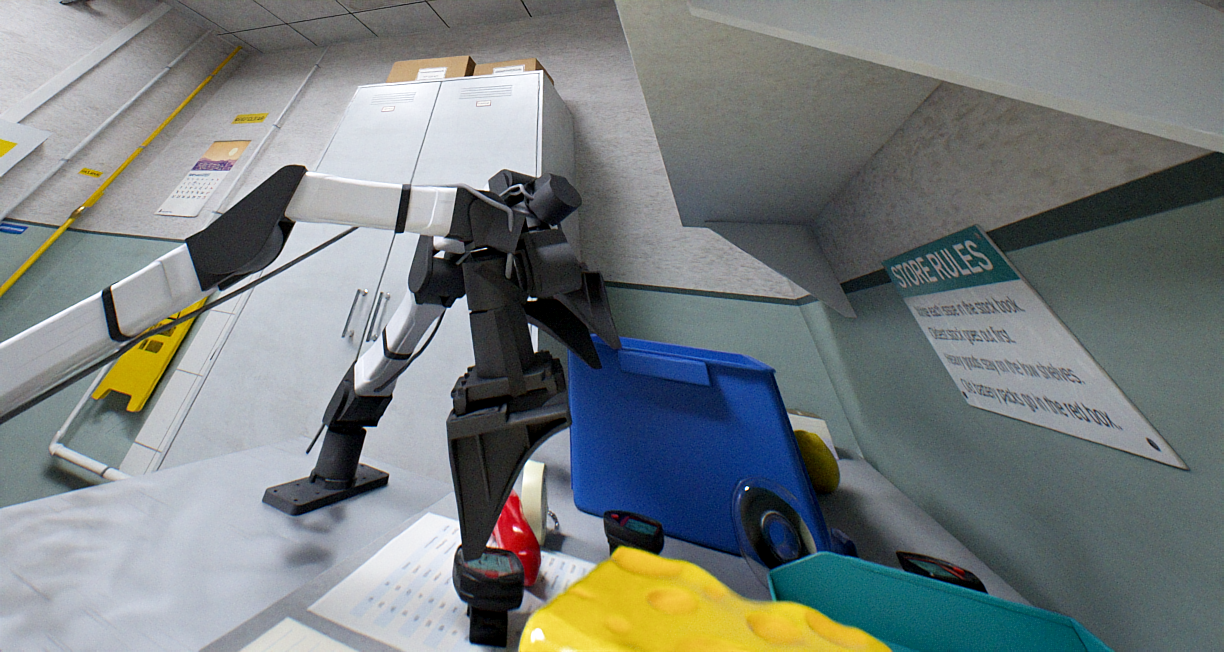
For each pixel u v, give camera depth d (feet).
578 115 5.818
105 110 7.767
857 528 1.559
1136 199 0.685
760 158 1.653
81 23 7.762
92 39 7.858
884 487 2.061
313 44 10.055
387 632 0.821
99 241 6.816
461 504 0.928
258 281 1.281
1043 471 1.077
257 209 1.285
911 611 0.966
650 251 4.121
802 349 3.223
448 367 2.718
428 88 5.209
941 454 1.618
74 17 7.687
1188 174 0.607
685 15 0.939
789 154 1.584
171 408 4.306
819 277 2.311
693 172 1.894
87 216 7.156
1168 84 0.480
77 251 6.785
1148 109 0.467
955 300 1.238
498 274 1.279
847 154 1.523
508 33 8.013
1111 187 0.719
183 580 1.203
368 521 1.621
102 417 4.478
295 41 10.025
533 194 1.867
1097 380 0.836
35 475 4.215
